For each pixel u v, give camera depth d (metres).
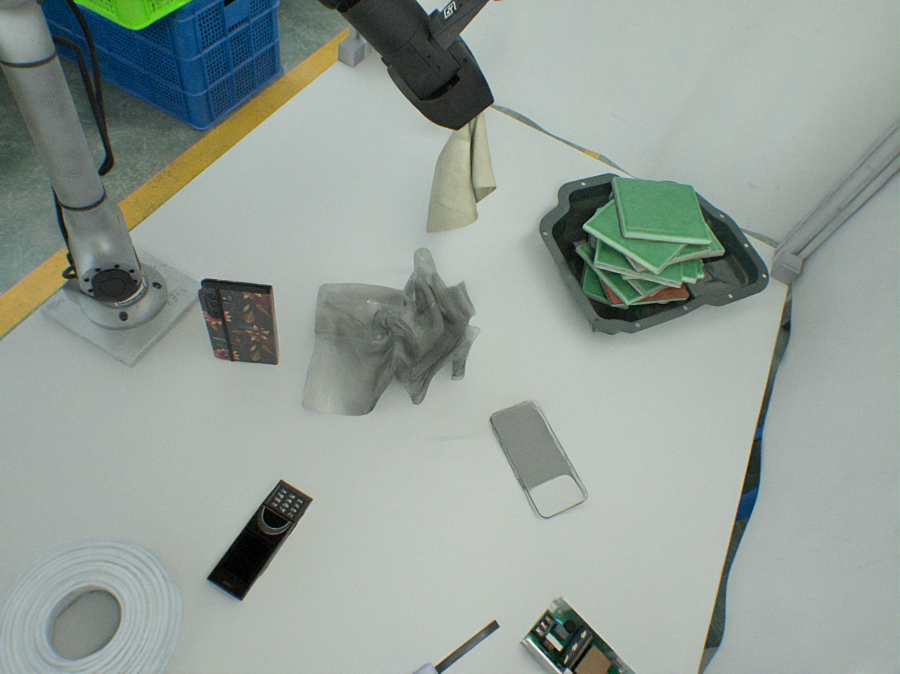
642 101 1.038
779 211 1.067
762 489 0.822
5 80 2.201
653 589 0.734
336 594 0.669
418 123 1.113
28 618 0.558
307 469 0.738
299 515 0.697
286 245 0.912
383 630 0.658
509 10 1.027
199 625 0.630
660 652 0.696
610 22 0.964
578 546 0.746
